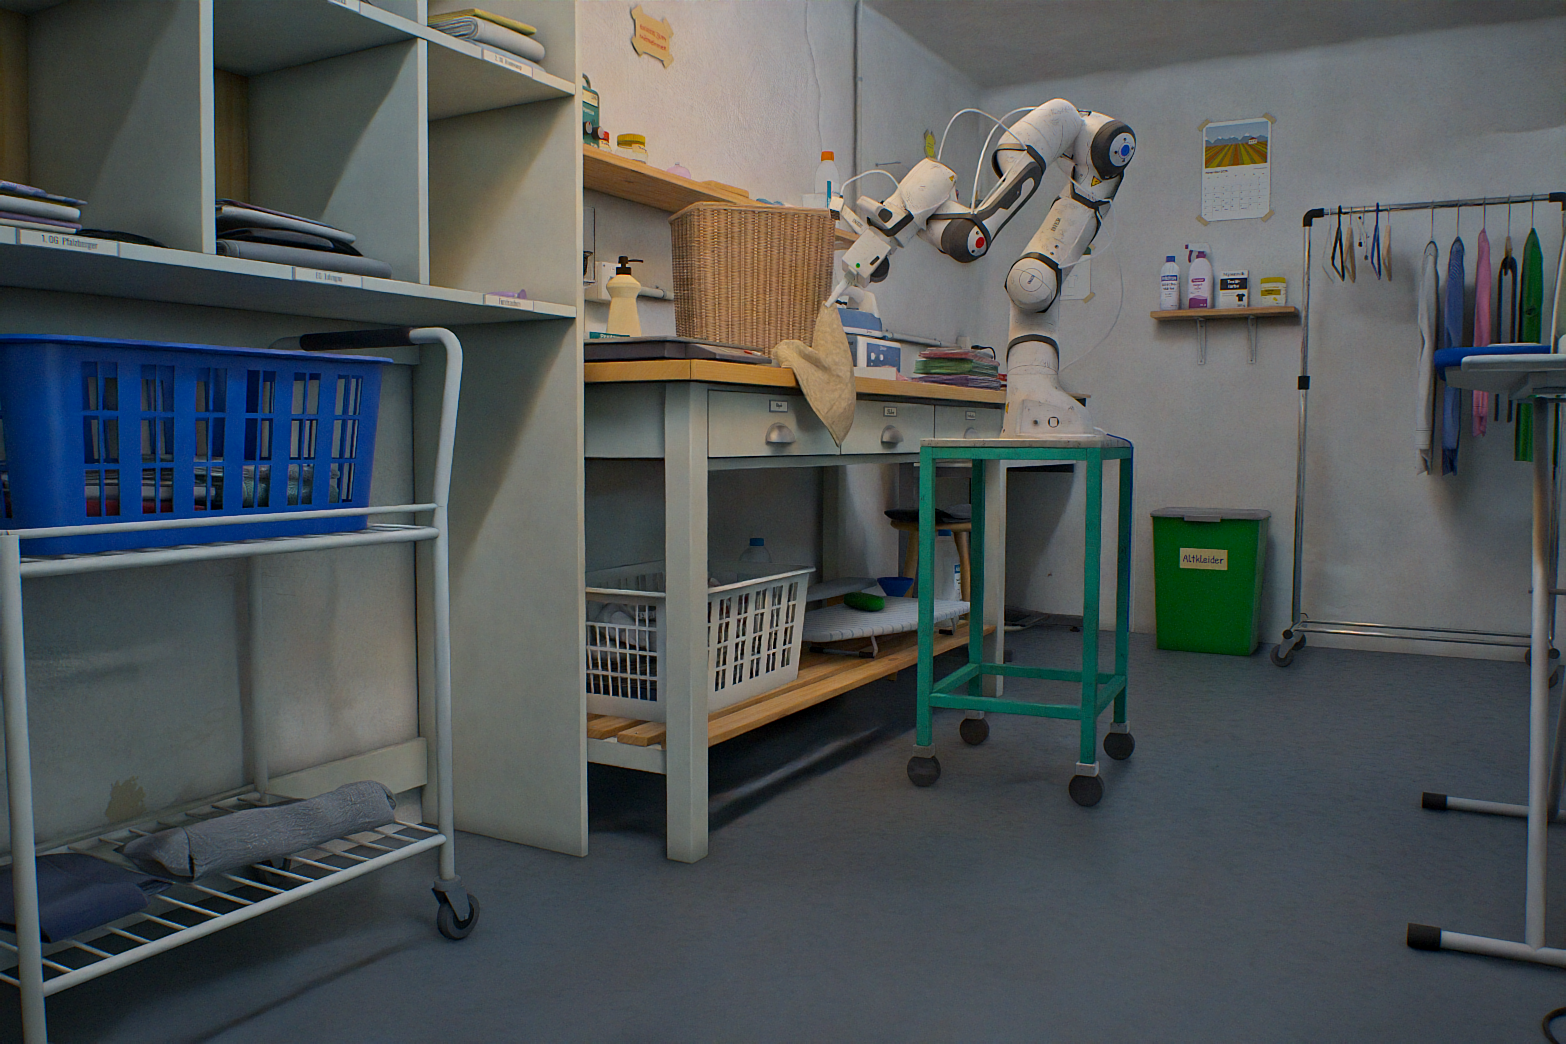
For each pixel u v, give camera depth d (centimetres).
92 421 177.9
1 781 168.2
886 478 425.8
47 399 130.7
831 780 269.3
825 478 377.9
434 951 178.0
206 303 187.5
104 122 157.5
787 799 255.0
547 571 218.7
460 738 231.8
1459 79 408.8
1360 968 171.8
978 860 218.0
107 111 157.1
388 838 228.4
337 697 220.1
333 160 188.0
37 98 164.9
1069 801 253.5
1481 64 405.3
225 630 199.2
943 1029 155.0
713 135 321.2
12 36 163.8
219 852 158.7
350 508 168.8
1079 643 449.8
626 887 204.4
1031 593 495.5
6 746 123.8
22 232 129.1
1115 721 285.0
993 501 351.8
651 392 215.8
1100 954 177.6
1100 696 260.4
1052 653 428.9
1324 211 403.1
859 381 260.2
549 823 222.2
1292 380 441.8
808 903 197.7
